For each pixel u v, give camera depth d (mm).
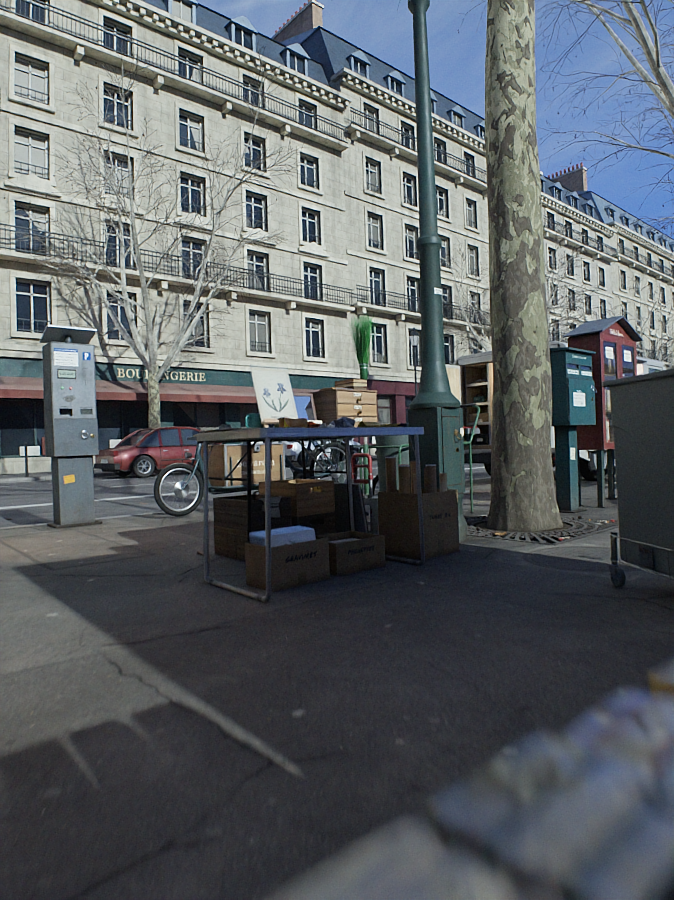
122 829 964
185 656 1800
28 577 3012
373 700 1449
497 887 220
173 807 1025
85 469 5169
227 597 2508
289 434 2442
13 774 1137
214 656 1794
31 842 929
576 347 5289
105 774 1137
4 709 1438
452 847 267
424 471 3458
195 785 1095
